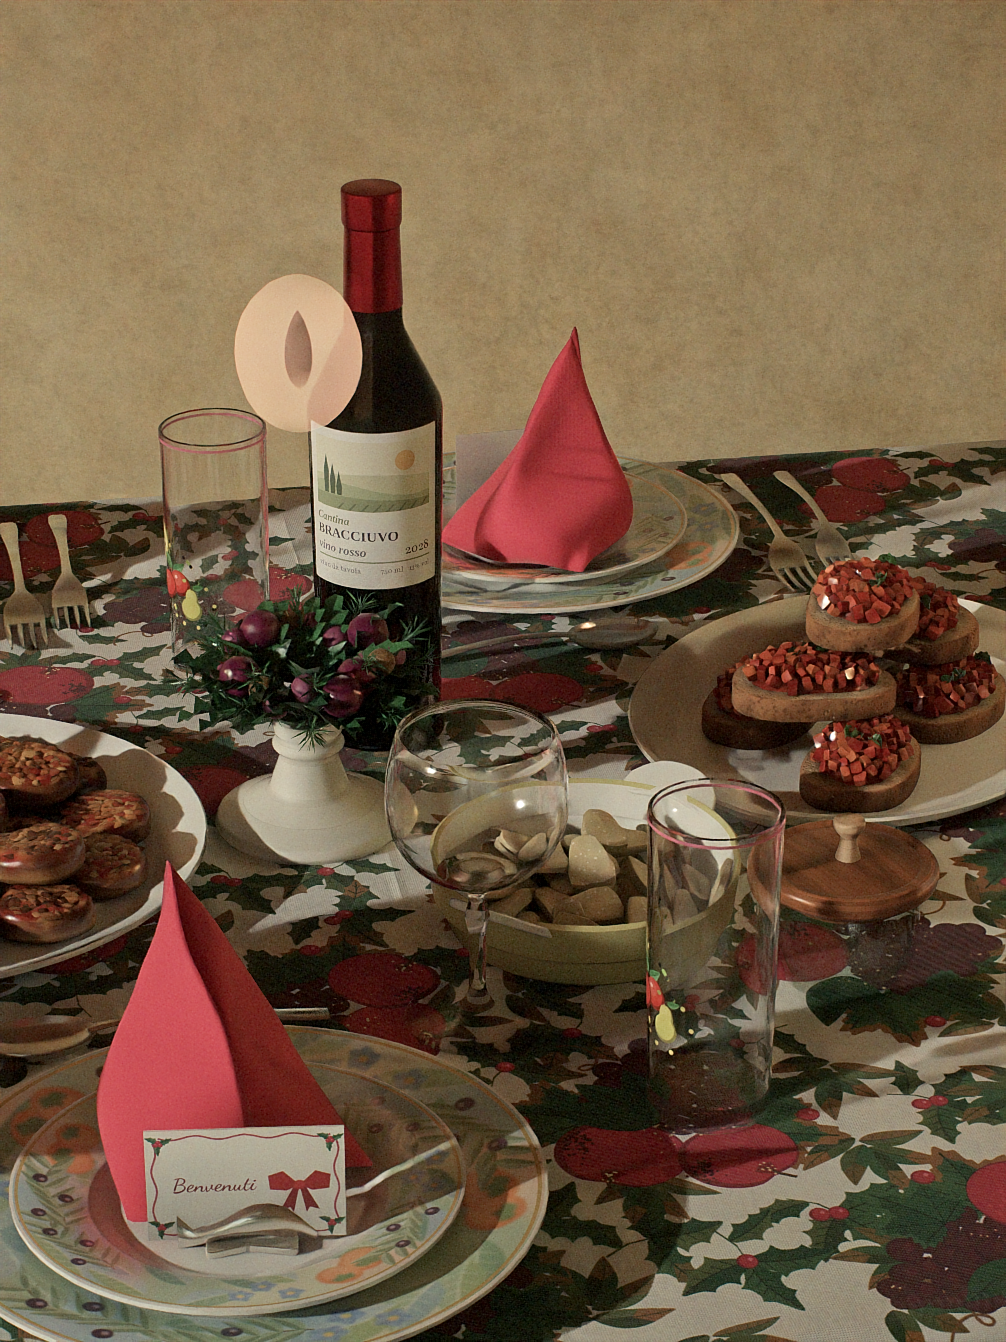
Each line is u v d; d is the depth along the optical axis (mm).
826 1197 1560
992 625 2091
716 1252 1521
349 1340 1428
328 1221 1501
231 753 1965
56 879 1773
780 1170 1580
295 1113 1523
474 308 2986
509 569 2154
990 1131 1609
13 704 2023
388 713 1823
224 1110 1502
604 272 2993
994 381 3102
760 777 1927
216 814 1886
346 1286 1455
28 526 2266
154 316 2939
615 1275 1505
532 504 2142
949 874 1835
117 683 2049
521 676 2058
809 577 2191
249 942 1770
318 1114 1535
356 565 1913
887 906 1675
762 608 2102
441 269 2966
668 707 1999
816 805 1890
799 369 3064
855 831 1697
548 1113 1623
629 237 2984
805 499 2277
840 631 1920
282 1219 1496
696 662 2050
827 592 1941
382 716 1823
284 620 1882
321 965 1749
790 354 3056
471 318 2990
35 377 2943
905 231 3027
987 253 3049
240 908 1802
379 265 1861
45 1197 1520
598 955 1708
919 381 3089
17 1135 1573
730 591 2171
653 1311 1481
